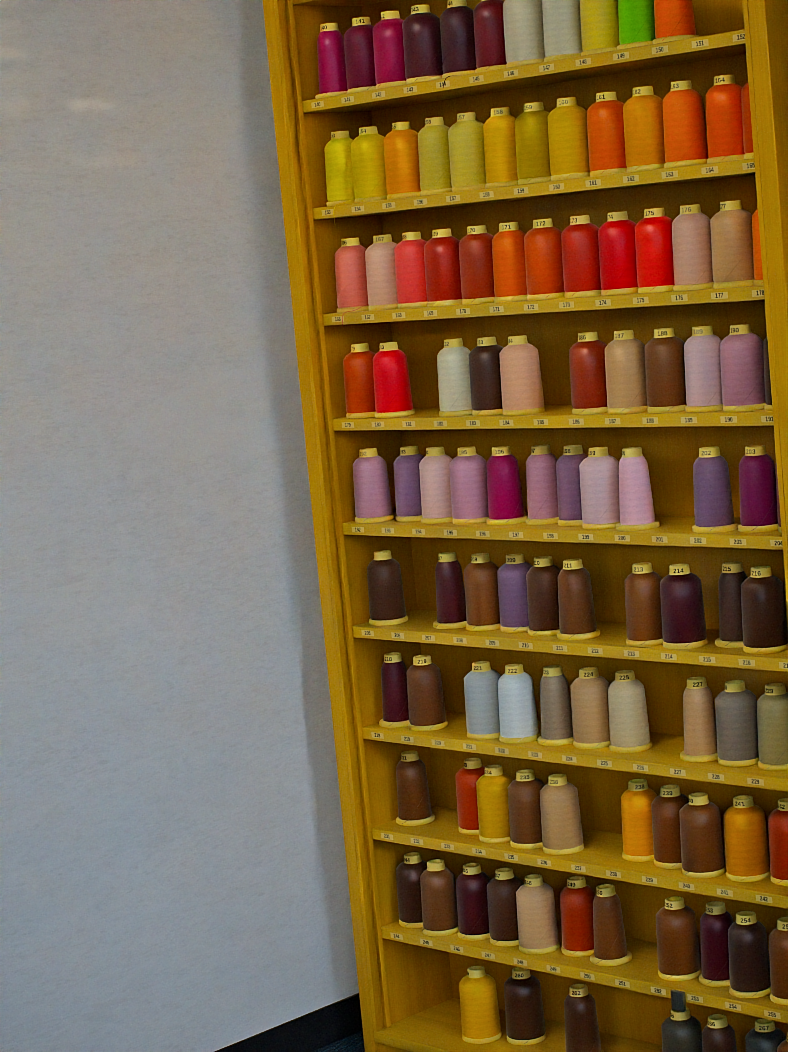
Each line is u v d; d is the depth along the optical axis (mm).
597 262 3169
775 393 2901
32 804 3301
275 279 3611
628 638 3199
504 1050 3497
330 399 3531
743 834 3129
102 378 3374
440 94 3349
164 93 3444
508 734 3393
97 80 3355
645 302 3071
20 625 3279
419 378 3604
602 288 3146
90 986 3382
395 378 3462
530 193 3185
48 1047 3330
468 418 3335
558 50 3129
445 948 3540
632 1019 3489
